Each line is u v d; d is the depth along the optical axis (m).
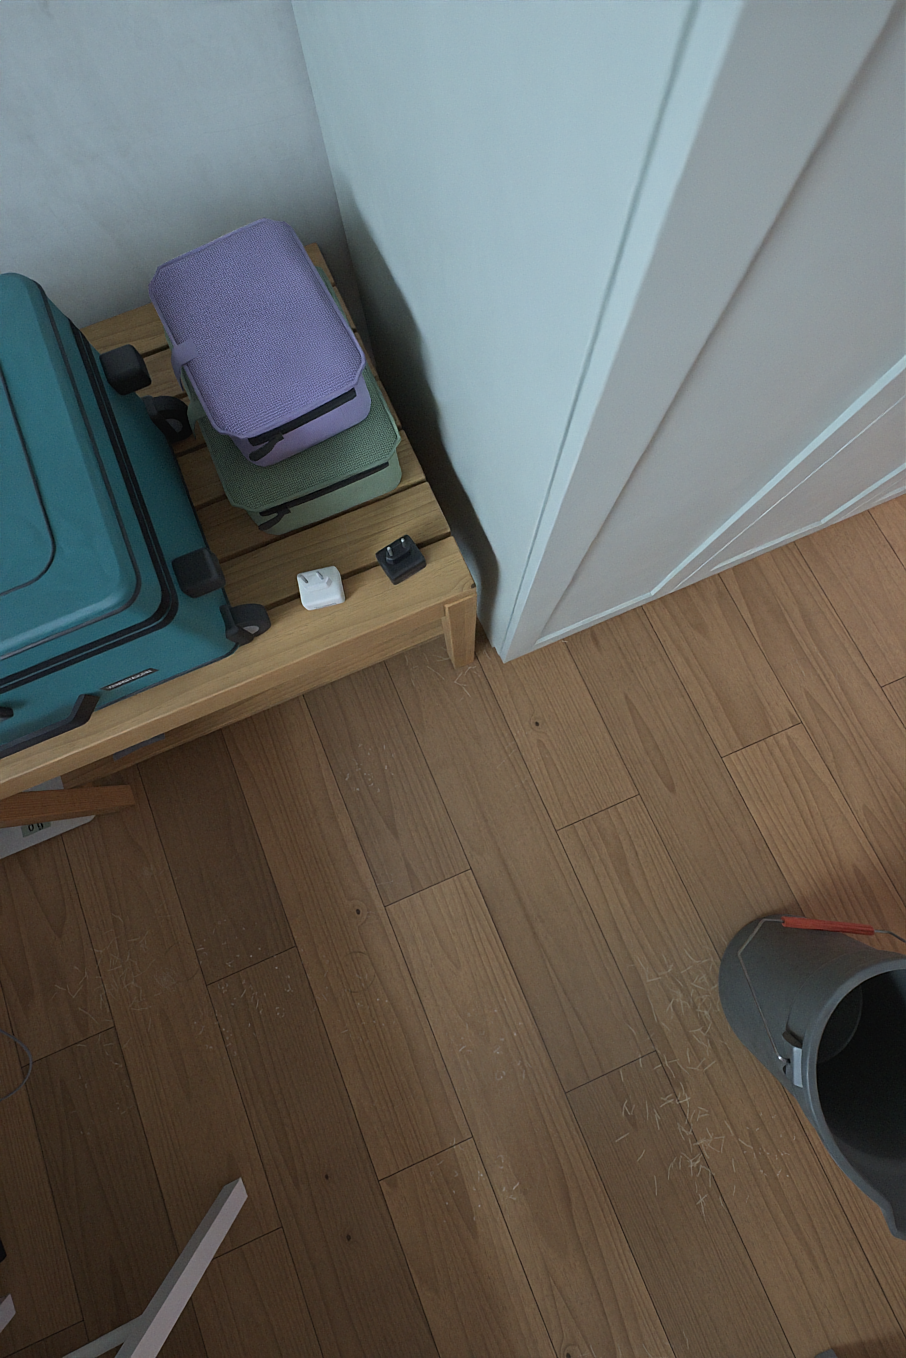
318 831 1.038
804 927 0.877
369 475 0.597
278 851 1.032
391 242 0.527
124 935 1.010
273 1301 0.897
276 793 1.053
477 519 0.685
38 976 1.000
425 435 0.792
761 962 0.871
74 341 0.497
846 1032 0.947
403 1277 0.899
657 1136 0.930
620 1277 0.893
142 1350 0.674
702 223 0.193
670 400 0.307
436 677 1.089
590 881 1.010
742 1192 0.912
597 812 1.033
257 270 0.530
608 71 0.178
